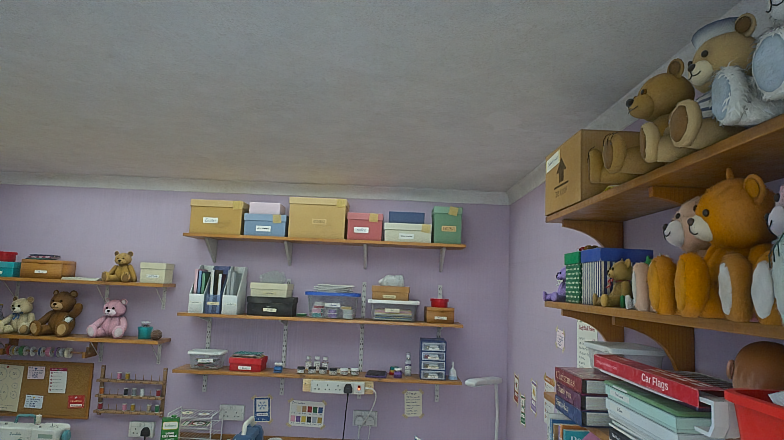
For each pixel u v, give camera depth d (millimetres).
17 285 3425
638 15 1219
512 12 1229
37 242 3462
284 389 3358
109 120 2236
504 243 3462
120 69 1673
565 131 2120
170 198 3494
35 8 1306
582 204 1506
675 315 993
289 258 3376
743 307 744
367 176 3171
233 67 1619
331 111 1995
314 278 3436
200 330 3399
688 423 937
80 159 3036
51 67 1680
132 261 3448
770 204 843
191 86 1796
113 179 3490
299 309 3414
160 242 3462
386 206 3489
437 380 3153
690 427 937
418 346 3388
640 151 1120
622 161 1112
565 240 2342
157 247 3458
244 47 1476
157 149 2716
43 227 3473
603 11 1208
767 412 665
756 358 848
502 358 3380
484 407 3346
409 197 3487
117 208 3487
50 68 1689
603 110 1859
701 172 1021
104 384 3362
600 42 1357
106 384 3362
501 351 3385
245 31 1380
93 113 2147
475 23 1287
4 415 3324
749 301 745
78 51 1550
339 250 3456
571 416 1414
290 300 3207
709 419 939
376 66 1566
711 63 952
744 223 837
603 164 1241
